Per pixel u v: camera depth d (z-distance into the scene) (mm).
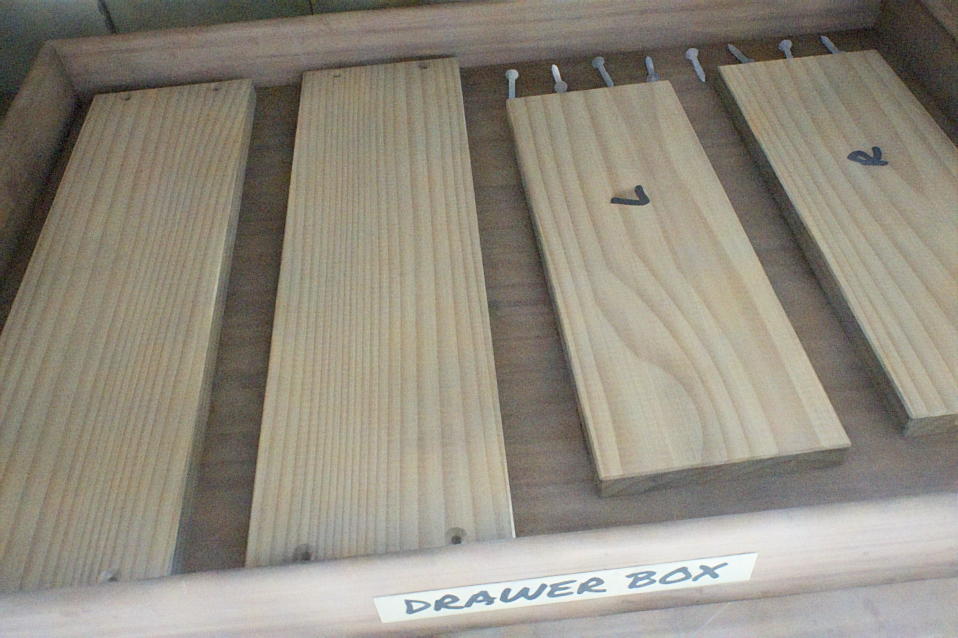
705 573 292
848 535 282
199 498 348
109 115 522
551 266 408
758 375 356
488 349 374
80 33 598
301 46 544
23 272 450
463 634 310
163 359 381
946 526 283
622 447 336
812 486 336
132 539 320
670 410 346
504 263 433
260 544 315
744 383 354
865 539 285
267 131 527
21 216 469
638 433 340
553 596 295
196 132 504
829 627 304
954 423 344
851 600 311
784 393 349
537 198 444
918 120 471
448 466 334
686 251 410
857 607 309
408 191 454
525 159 467
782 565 294
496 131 513
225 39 536
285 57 549
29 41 598
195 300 406
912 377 351
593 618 312
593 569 284
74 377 377
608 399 352
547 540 279
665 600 306
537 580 285
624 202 437
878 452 345
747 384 353
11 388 375
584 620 311
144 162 486
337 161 476
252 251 451
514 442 358
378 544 313
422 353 375
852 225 416
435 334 382
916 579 312
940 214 418
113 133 508
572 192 445
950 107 491
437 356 373
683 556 282
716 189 440
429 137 487
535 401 372
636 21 552
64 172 510
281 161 505
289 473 336
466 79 555
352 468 336
